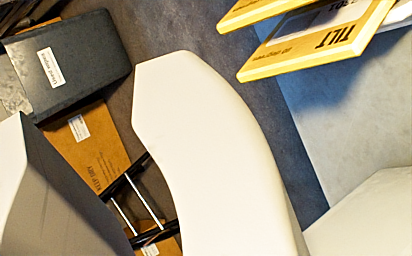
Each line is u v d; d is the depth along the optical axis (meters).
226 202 0.091
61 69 1.867
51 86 1.840
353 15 0.226
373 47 0.279
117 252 0.153
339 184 0.340
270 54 0.255
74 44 1.905
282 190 0.092
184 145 0.104
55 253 0.121
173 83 0.121
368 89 0.293
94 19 1.960
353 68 0.294
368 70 0.287
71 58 1.893
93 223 0.145
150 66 0.131
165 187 2.263
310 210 1.629
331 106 0.318
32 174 0.119
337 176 0.339
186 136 0.105
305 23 0.255
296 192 1.643
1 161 0.122
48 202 0.123
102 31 1.976
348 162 0.327
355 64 0.292
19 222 0.110
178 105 0.114
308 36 0.241
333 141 0.329
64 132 2.233
